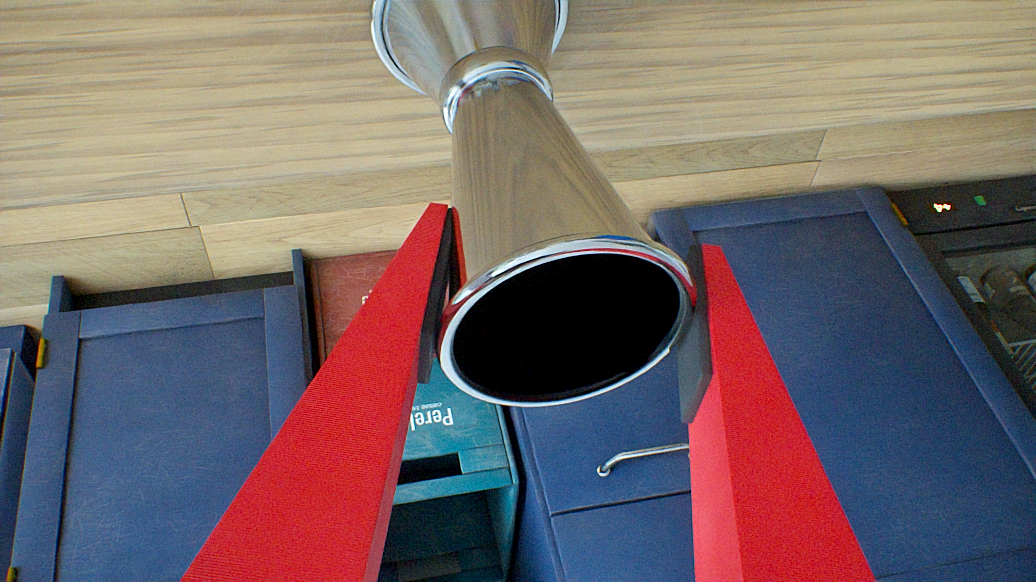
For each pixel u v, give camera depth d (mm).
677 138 258
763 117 258
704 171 1821
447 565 1982
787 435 138
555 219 146
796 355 1638
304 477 121
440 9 192
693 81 243
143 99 213
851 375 1617
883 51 248
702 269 167
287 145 231
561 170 157
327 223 1718
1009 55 259
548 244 138
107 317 1601
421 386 1605
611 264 175
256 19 203
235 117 222
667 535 1399
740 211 1856
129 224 1621
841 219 1866
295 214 1684
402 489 1478
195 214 1635
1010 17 248
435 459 1902
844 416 1561
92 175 226
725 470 134
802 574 120
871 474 1492
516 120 169
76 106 210
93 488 1402
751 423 139
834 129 1805
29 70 201
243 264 1755
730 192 1885
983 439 1546
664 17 225
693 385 153
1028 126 1919
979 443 1541
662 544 1389
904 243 1824
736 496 129
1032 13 249
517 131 166
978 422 1568
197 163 230
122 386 1520
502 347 171
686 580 1355
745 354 151
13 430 1602
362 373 136
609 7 220
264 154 232
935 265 1831
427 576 1964
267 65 212
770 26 234
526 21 193
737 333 154
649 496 1439
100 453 1440
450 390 1603
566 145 165
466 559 1813
